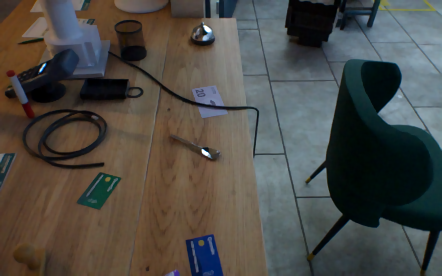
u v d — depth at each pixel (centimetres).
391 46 301.3
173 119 90.5
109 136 85.3
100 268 61.7
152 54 112.8
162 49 115.2
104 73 104.3
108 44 113.3
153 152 81.9
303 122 227.4
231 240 66.2
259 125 224.0
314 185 190.3
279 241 165.6
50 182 74.8
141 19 129.8
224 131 87.8
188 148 83.2
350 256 161.3
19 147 81.8
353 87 113.2
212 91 99.6
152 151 82.1
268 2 358.8
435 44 306.3
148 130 87.2
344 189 129.0
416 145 103.7
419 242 167.6
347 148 118.0
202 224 68.5
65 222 68.0
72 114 89.3
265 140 214.2
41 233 66.2
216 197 73.2
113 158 80.2
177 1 128.2
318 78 263.8
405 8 357.9
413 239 168.7
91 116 89.0
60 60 87.7
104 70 104.5
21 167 77.5
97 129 86.9
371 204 124.4
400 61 284.3
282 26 322.2
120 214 69.6
